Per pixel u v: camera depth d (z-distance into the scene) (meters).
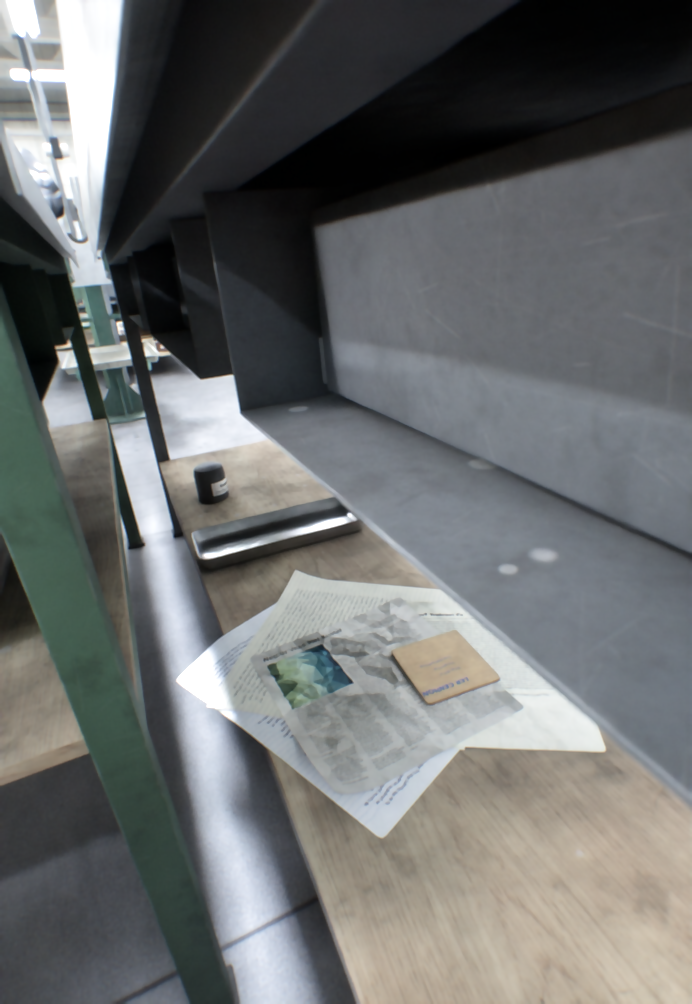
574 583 0.149
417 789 0.564
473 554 0.167
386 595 0.893
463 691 0.677
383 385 0.286
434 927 0.448
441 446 0.262
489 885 0.473
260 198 0.322
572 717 0.631
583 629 0.131
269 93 0.145
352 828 0.532
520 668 0.712
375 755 0.606
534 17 0.217
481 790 0.557
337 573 0.970
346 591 0.914
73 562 0.365
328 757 0.608
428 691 0.682
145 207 0.403
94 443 1.305
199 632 1.273
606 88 0.331
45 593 0.365
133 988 0.644
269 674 0.742
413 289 0.236
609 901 0.454
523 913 0.451
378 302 0.268
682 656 0.120
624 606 0.138
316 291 0.355
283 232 0.334
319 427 0.310
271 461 1.557
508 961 0.422
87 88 0.253
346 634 0.807
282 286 0.345
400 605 0.858
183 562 1.590
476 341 0.205
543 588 0.148
